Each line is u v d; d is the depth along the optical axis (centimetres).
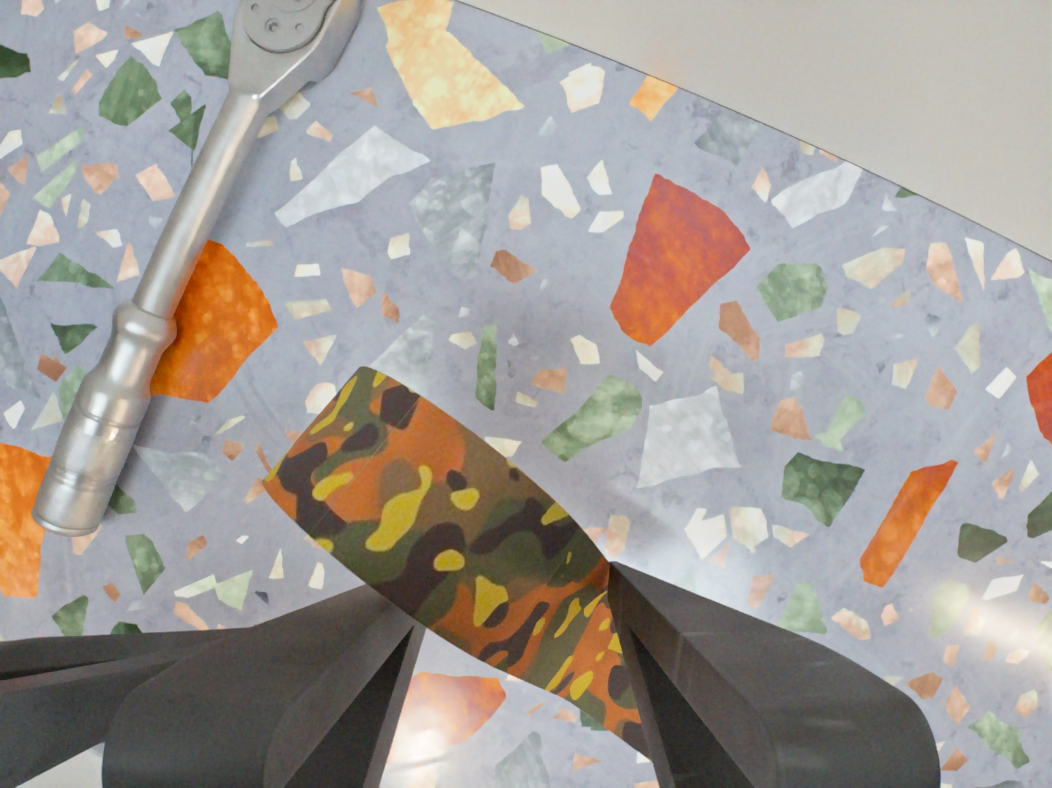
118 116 24.5
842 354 23.9
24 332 25.3
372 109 24.1
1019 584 24.1
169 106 24.4
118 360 22.7
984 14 13.4
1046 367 23.6
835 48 17.3
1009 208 21.1
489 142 24.0
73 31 24.4
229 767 6.2
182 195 22.5
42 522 22.9
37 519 23.0
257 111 22.5
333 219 24.4
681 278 24.0
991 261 23.4
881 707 6.6
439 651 25.3
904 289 23.6
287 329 24.8
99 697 9.9
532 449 24.6
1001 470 23.9
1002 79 15.2
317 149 24.3
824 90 19.6
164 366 25.1
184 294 24.9
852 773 6.2
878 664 24.6
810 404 24.1
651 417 24.4
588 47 23.3
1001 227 22.7
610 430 24.5
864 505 24.2
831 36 16.8
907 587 24.3
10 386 25.5
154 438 25.3
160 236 22.8
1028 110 15.8
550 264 24.2
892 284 23.7
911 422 23.9
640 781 25.3
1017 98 15.6
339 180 24.3
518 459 24.7
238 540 25.4
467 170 24.1
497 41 23.7
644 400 24.3
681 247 23.9
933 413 23.9
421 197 24.2
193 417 25.2
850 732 6.4
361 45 24.0
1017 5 12.7
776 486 24.3
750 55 19.5
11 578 26.0
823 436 24.1
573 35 22.9
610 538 24.7
